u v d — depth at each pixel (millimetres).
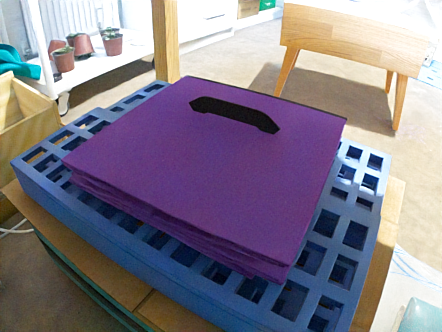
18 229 653
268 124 377
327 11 869
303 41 965
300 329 234
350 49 917
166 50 672
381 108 1173
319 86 1294
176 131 383
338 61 1586
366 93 1277
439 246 636
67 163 332
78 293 544
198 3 1436
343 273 328
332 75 1410
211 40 1702
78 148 353
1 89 810
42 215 401
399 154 925
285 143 369
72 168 334
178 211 282
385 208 430
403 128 1059
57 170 389
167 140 368
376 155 446
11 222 667
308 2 933
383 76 1474
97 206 336
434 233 668
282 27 962
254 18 2079
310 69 1450
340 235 312
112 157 341
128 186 306
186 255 326
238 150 356
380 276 341
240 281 271
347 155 471
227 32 1795
